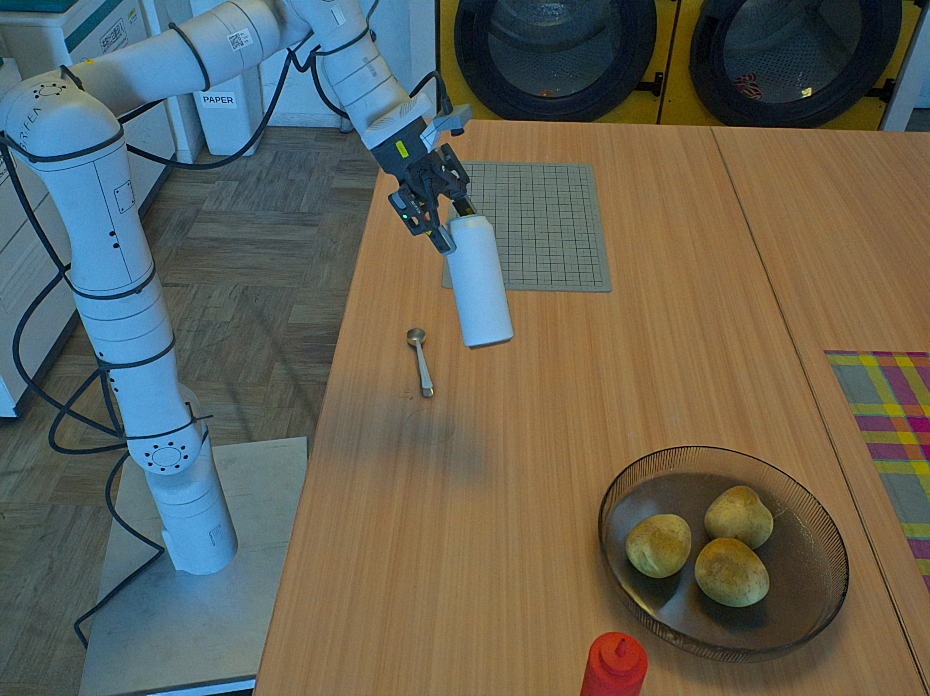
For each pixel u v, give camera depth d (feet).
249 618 3.908
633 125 6.320
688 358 4.346
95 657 3.755
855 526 3.554
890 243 5.165
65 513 6.676
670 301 4.705
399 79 11.208
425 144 3.219
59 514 6.668
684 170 5.817
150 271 2.968
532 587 3.314
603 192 5.584
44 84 2.556
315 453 3.829
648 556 3.218
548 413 4.036
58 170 2.517
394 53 10.970
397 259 4.981
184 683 3.670
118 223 2.747
